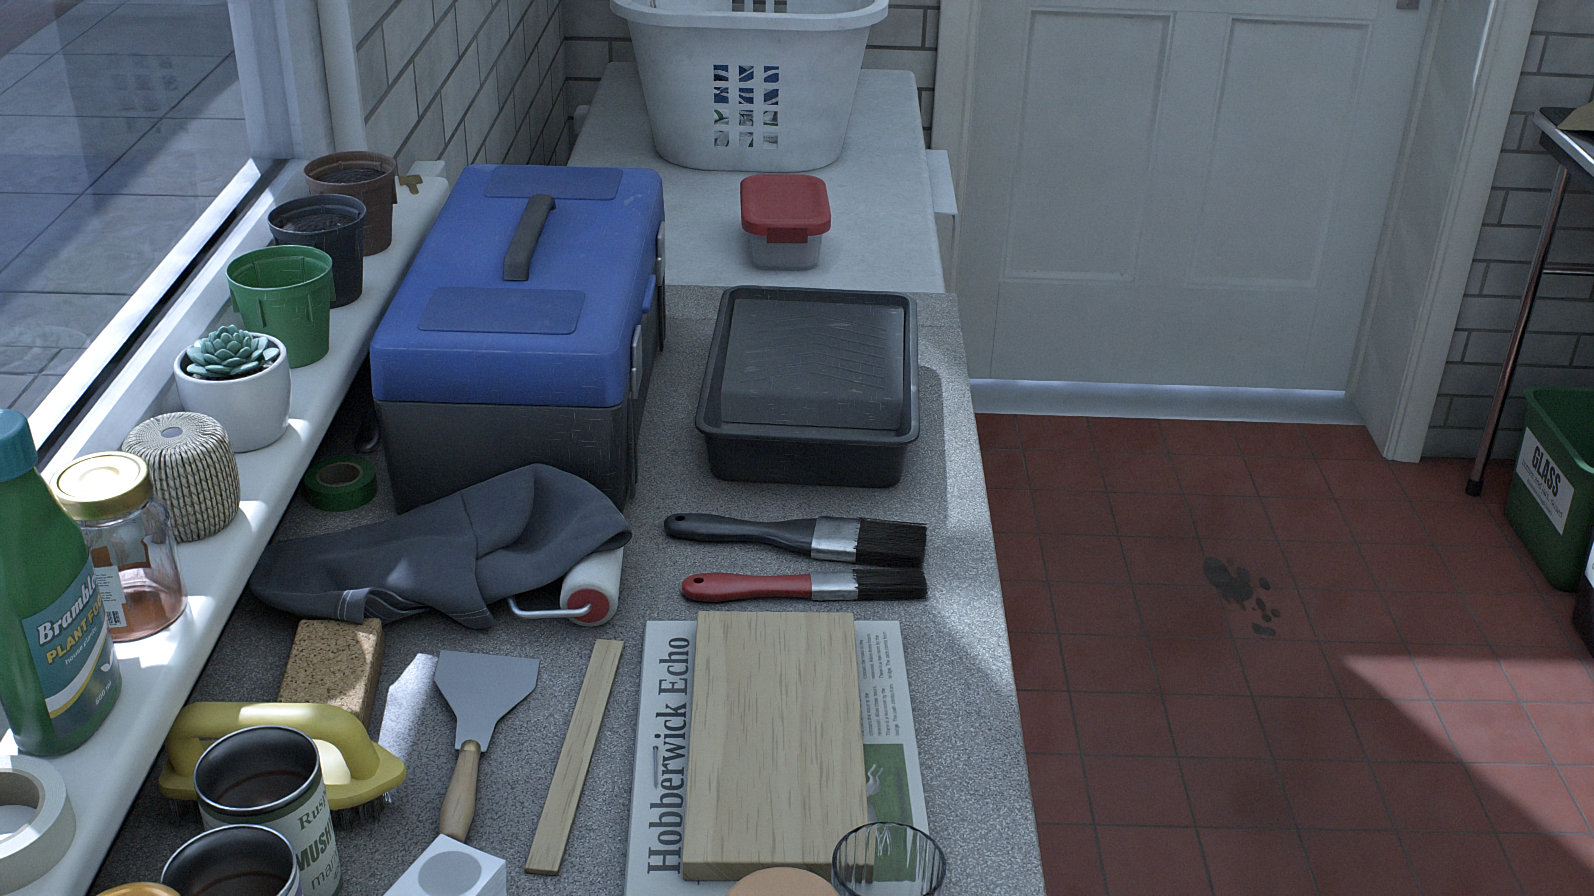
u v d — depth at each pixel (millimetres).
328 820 964
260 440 1180
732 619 1203
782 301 1628
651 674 1173
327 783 1031
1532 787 2408
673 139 2205
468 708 1139
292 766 982
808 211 1941
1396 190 3175
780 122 2169
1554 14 2758
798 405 1507
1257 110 3140
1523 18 2744
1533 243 2989
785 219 1908
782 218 1920
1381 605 2805
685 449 1469
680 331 1671
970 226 3271
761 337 1579
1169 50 3070
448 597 1208
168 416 1086
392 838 1039
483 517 1285
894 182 2203
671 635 1213
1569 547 2801
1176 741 2485
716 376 1492
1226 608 2787
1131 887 2220
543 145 2643
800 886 851
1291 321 3371
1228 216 3261
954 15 2767
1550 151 2741
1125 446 3254
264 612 1242
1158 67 3096
